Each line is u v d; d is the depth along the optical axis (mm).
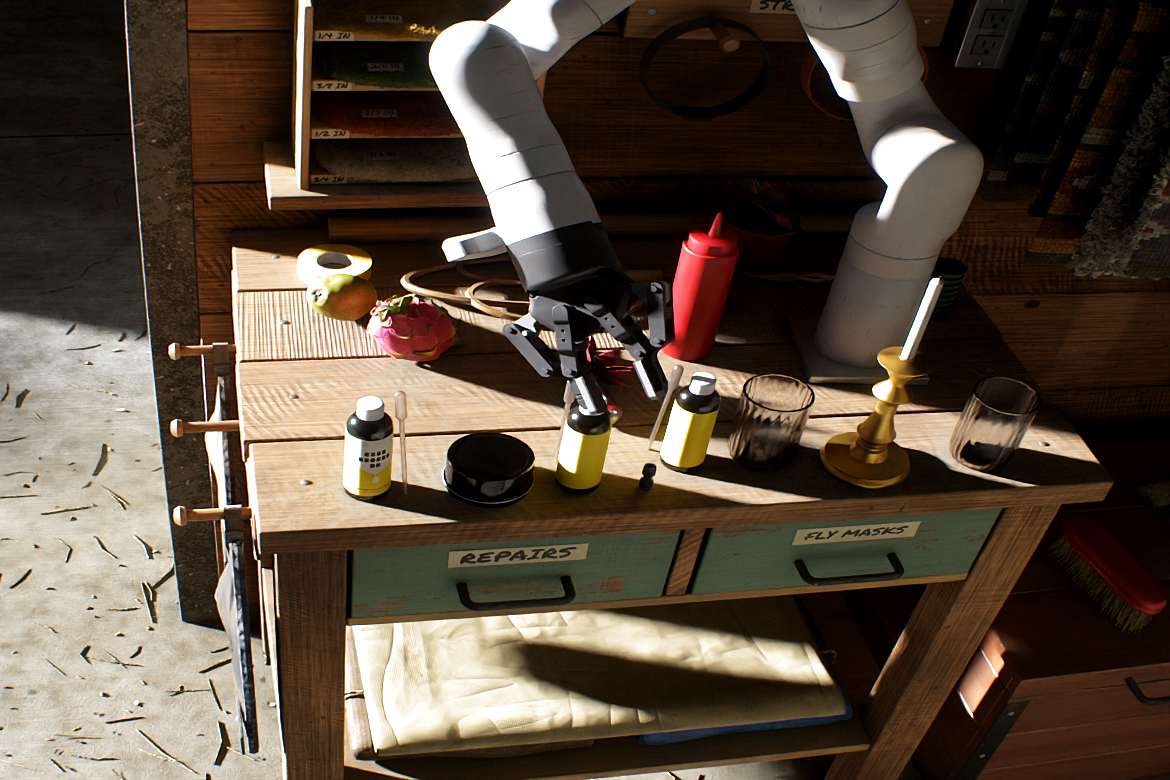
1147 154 1501
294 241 1703
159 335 1812
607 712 1830
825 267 1788
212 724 2096
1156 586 1881
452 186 1588
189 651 2204
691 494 1418
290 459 1394
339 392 1484
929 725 1898
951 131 1414
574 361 1176
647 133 1727
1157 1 1439
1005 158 1770
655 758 1866
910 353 1370
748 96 1668
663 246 1784
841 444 1485
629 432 1485
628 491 1412
